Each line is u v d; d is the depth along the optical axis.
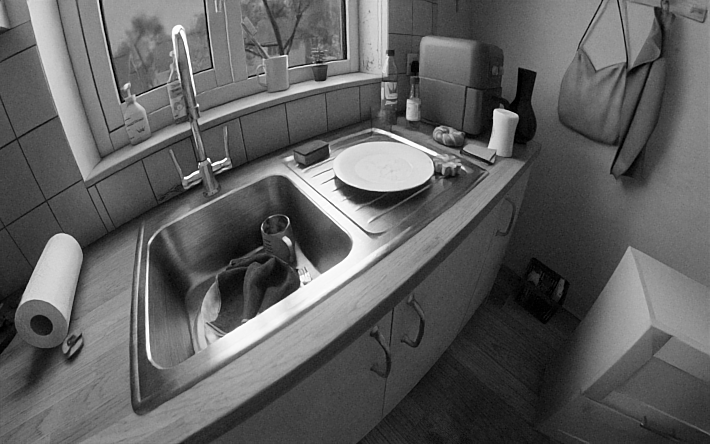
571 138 0.982
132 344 0.240
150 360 0.232
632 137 0.646
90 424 0.143
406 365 0.656
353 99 0.872
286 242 0.565
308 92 0.734
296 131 0.772
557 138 1.049
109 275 0.337
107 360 0.213
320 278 0.362
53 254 0.241
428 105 0.867
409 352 0.614
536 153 0.786
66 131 0.297
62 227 0.333
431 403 0.972
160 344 0.286
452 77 0.747
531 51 0.984
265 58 0.708
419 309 0.438
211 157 0.608
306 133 0.800
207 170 0.524
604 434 0.536
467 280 0.735
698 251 0.516
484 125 0.801
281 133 0.738
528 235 1.384
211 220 0.548
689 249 0.556
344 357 0.374
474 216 0.474
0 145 0.170
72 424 0.132
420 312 0.436
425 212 0.482
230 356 0.257
